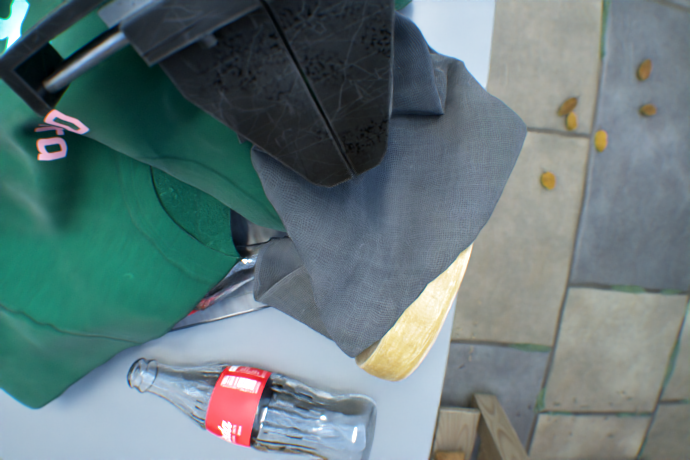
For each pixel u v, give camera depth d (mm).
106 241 214
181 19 90
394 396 280
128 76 145
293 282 210
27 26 153
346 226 188
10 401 303
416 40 197
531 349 1102
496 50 970
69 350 230
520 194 1030
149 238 211
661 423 1127
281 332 276
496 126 207
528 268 1063
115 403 295
